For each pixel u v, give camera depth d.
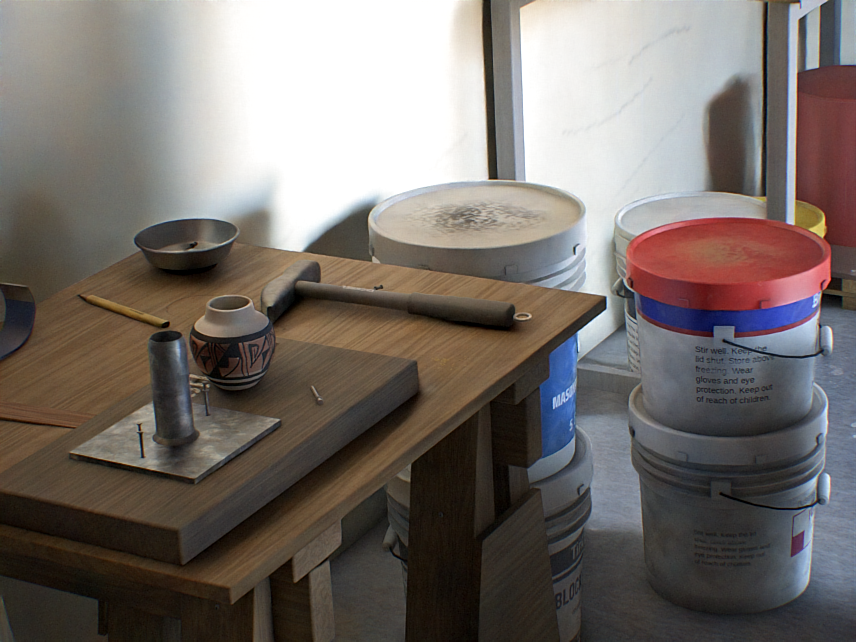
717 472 3.280
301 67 3.326
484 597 2.459
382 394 2.221
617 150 4.433
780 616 3.366
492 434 2.446
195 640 2.088
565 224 3.005
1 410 2.290
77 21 2.830
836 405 4.123
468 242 2.953
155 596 2.150
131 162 2.976
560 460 3.110
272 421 2.129
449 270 2.927
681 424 3.293
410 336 2.448
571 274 3.021
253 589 2.042
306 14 3.318
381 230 2.999
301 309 2.548
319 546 2.045
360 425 2.189
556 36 4.105
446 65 3.736
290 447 2.082
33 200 2.801
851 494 3.758
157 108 3.012
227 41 3.140
